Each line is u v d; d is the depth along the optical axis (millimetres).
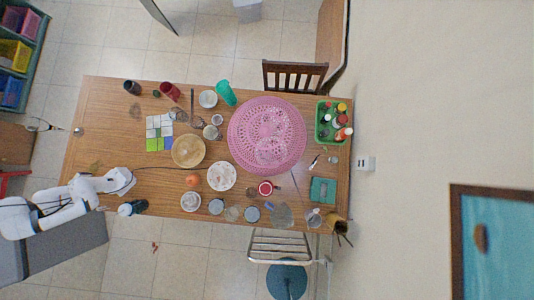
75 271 1770
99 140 1159
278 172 1124
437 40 579
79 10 2112
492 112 410
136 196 1115
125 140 1157
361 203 971
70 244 1474
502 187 365
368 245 865
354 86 1217
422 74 628
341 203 1098
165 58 2030
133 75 2009
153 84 1201
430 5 621
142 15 2096
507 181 372
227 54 2028
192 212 1095
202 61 2021
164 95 1191
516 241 343
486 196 391
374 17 1024
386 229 743
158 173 1130
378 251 782
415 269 580
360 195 990
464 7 499
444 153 518
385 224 752
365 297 848
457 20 516
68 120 1954
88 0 2126
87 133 1165
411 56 692
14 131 1736
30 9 1930
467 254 425
